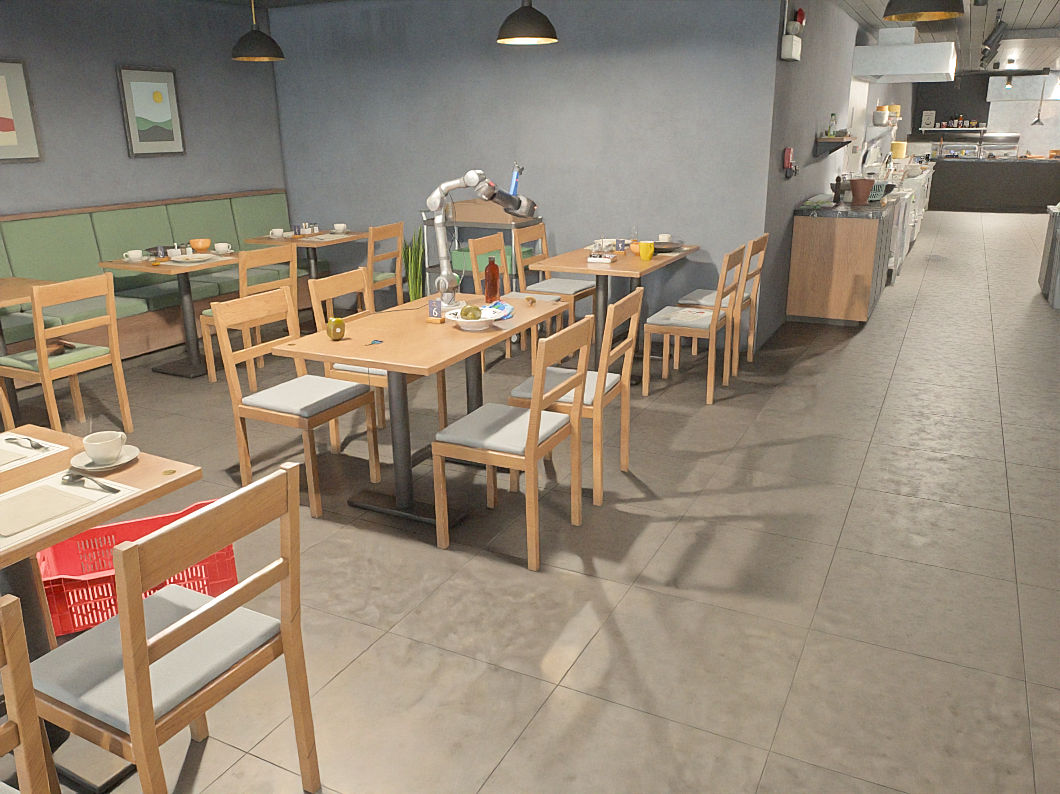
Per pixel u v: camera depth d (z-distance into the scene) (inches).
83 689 64.23
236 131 263.72
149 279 235.96
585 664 96.14
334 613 106.91
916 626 102.51
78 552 114.57
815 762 80.78
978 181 610.96
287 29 267.27
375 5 250.18
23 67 200.99
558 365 217.60
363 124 264.33
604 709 88.63
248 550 123.28
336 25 258.44
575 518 129.33
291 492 67.34
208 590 108.78
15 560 63.46
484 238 208.03
